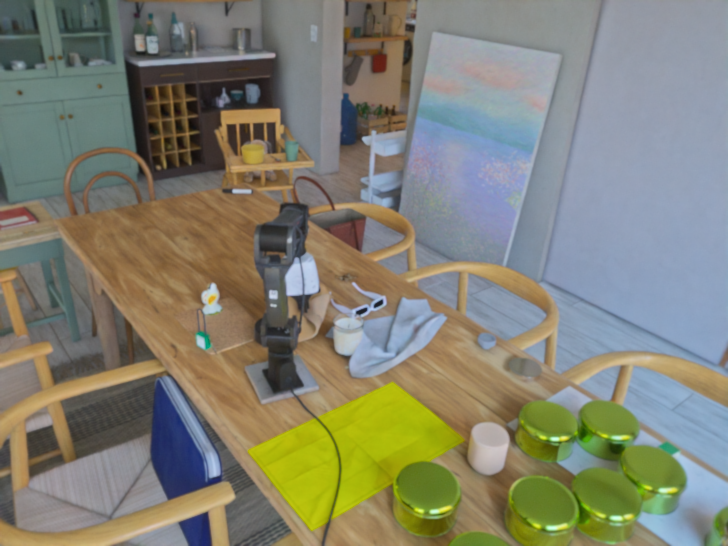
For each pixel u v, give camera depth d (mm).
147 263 2086
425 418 1457
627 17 2930
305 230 1640
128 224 2363
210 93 5343
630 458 1270
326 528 1160
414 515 1144
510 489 1192
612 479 1217
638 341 3203
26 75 4108
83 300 3300
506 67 3416
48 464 2258
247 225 2409
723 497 1283
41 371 1765
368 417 1450
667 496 1205
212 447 1370
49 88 4225
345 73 6166
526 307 3460
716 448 2516
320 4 4670
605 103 3132
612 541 1167
